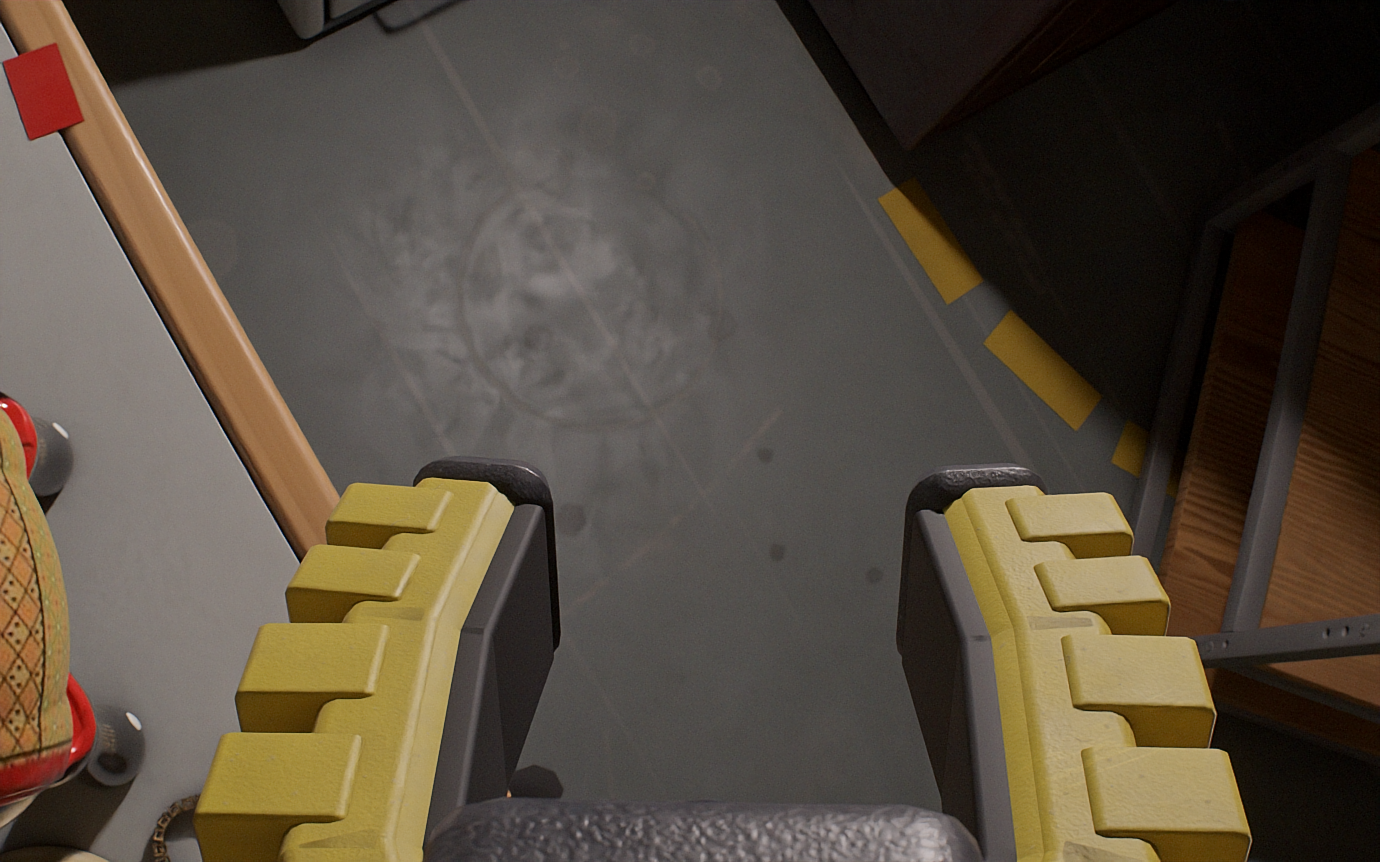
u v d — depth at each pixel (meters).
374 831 0.110
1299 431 1.321
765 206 1.527
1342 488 1.322
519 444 1.431
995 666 0.129
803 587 1.465
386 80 1.467
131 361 0.495
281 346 1.400
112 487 0.487
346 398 1.404
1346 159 1.386
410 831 0.111
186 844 0.472
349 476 1.392
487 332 1.444
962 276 1.559
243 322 1.396
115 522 0.485
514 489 0.151
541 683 0.154
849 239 1.540
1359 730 1.496
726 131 1.532
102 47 1.412
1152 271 1.609
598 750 1.396
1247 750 1.535
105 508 0.485
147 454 0.491
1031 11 1.207
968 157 1.586
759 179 1.531
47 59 0.506
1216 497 1.506
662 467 1.457
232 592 0.489
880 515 1.494
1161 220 1.623
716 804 0.064
